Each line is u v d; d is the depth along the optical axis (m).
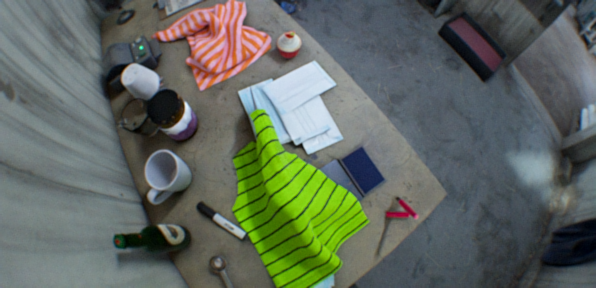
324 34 1.668
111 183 0.389
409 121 1.441
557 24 2.544
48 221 0.167
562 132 1.540
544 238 1.121
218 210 0.487
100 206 0.311
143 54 0.556
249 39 0.647
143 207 0.469
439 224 1.199
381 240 0.482
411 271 1.093
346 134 0.574
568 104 1.716
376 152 0.561
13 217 0.105
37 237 0.133
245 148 0.540
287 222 0.406
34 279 0.091
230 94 0.596
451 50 1.731
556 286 0.657
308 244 0.392
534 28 1.251
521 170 1.354
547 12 1.058
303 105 0.585
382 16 1.803
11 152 0.139
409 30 1.767
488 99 1.572
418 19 1.839
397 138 0.578
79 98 0.395
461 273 1.078
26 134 0.183
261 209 0.489
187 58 0.635
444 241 1.160
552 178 1.338
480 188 1.291
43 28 0.280
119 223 0.340
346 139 0.569
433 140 1.401
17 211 0.117
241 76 0.619
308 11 1.759
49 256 0.136
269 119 0.485
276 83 0.596
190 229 0.465
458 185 1.295
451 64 1.667
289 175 0.439
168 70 0.617
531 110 1.588
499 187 1.297
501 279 1.039
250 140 0.553
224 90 0.600
